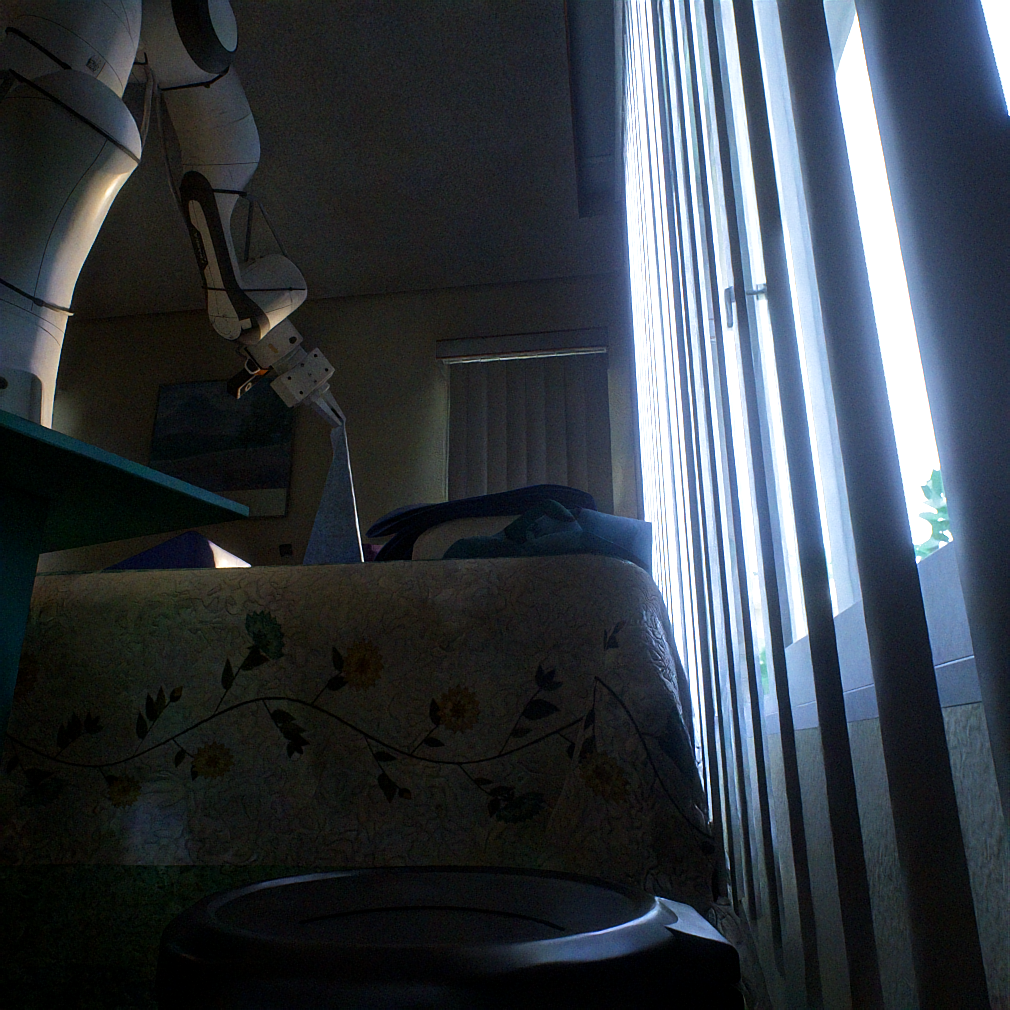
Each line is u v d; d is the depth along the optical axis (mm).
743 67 383
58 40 757
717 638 641
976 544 167
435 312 3270
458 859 748
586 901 392
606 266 3160
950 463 183
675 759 675
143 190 2739
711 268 508
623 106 1819
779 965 382
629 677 712
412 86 2313
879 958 426
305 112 2407
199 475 3193
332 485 1348
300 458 3161
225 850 780
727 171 431
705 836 649
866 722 431
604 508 2809
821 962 553
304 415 3218
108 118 693
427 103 2373
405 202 2797
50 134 672
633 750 666
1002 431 150
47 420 677
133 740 827
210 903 388
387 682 810
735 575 1662
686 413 721
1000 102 146
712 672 1544
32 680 871
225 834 785
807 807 575
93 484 641
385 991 280
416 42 2171
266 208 2828
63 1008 769
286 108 2392
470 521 1112
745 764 544
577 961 303
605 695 707
